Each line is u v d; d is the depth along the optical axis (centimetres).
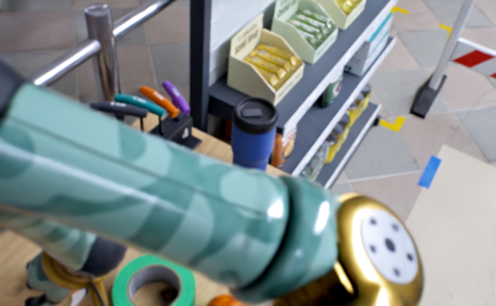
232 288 29.2
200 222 26.5
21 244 89.0
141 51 251.8
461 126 246.2
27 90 24.7
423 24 304.5
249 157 97.0
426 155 229.4
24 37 247.0
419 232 199.4
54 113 24.7
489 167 229.2
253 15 139.6
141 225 26.0
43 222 34.1
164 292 86.5
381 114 244.2
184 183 26.5
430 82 252.7
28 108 24.1
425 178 219.3
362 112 223.0
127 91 231.5
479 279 188.6
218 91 133.6
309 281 28.7
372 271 29.4
